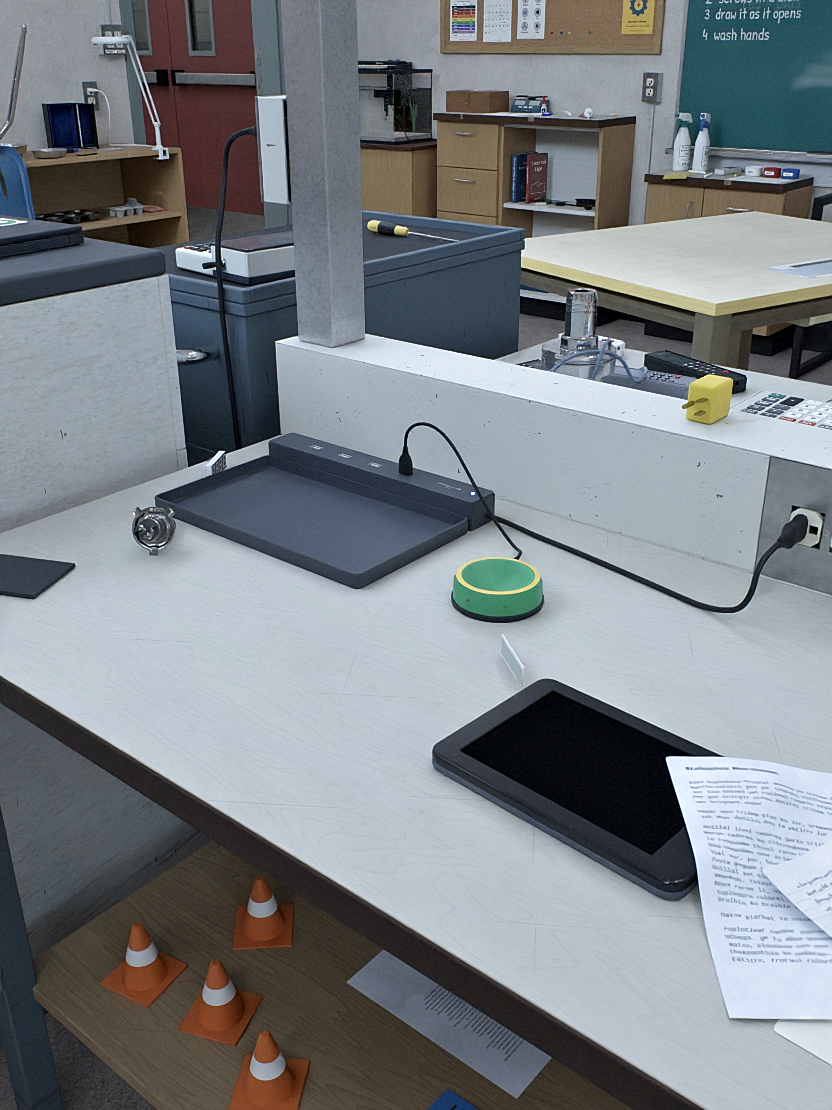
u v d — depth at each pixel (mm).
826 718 808
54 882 1378
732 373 1558
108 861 1440
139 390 1274
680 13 4561
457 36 5266
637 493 1078
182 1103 1109
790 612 957
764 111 4461
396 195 5362
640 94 4788
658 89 4698
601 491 1106
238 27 6175
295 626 940
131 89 4883
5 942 1198
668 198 4556
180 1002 1226
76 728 810
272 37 5484
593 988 580
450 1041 1175
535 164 5057
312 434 1359
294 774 751
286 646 909
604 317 5092
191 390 1504
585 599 982
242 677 865
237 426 1459
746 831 674
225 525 1098
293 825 702
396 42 5521
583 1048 555
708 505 1032
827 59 4244
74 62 4654
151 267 1241
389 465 1203
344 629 935
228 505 1179
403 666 879
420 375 1211
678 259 2496
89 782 1378
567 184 5155
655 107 4764
